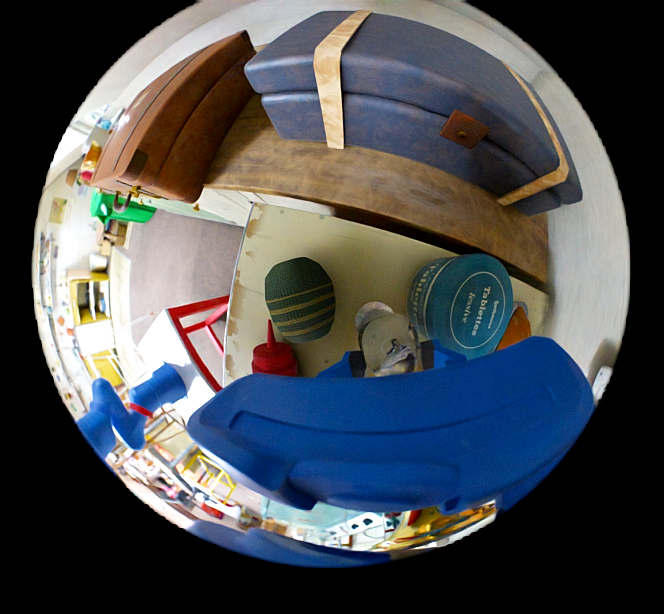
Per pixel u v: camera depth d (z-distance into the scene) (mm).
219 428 52
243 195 358
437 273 145
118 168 97
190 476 1374
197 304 629
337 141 204
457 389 53
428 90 89
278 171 232
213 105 170
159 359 459
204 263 1142
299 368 210
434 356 102
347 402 69
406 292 200
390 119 145
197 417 52
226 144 240
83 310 826
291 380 96
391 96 113
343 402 70
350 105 138
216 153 239
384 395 68
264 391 87
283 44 79
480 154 136
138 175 116
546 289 190
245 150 237
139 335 1251
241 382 96
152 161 127
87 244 935
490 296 120
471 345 122
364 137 189
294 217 210
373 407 62
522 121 61
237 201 421
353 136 191
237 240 1117
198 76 105
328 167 226
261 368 162
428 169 215
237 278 216
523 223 199
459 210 212
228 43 91
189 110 136
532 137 65
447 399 51
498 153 119
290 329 145
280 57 81
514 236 202
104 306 1220
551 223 182
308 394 80
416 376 73
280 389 88
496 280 120
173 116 118
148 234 1214
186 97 116
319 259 207
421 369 194
